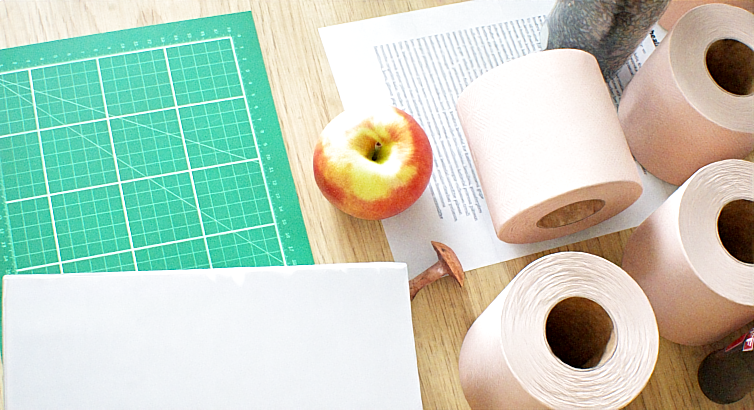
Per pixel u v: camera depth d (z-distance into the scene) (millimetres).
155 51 831
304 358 695
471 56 879
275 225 796
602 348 725
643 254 794
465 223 825
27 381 658
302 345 698
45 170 781
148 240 776
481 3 900
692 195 752
